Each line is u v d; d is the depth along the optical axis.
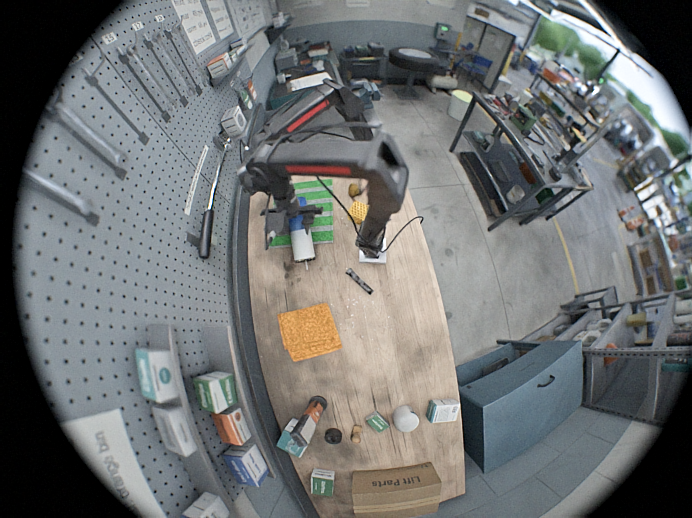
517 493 0.233
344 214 0.759
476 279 1.586
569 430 0.384
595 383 0.453
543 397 0.518
